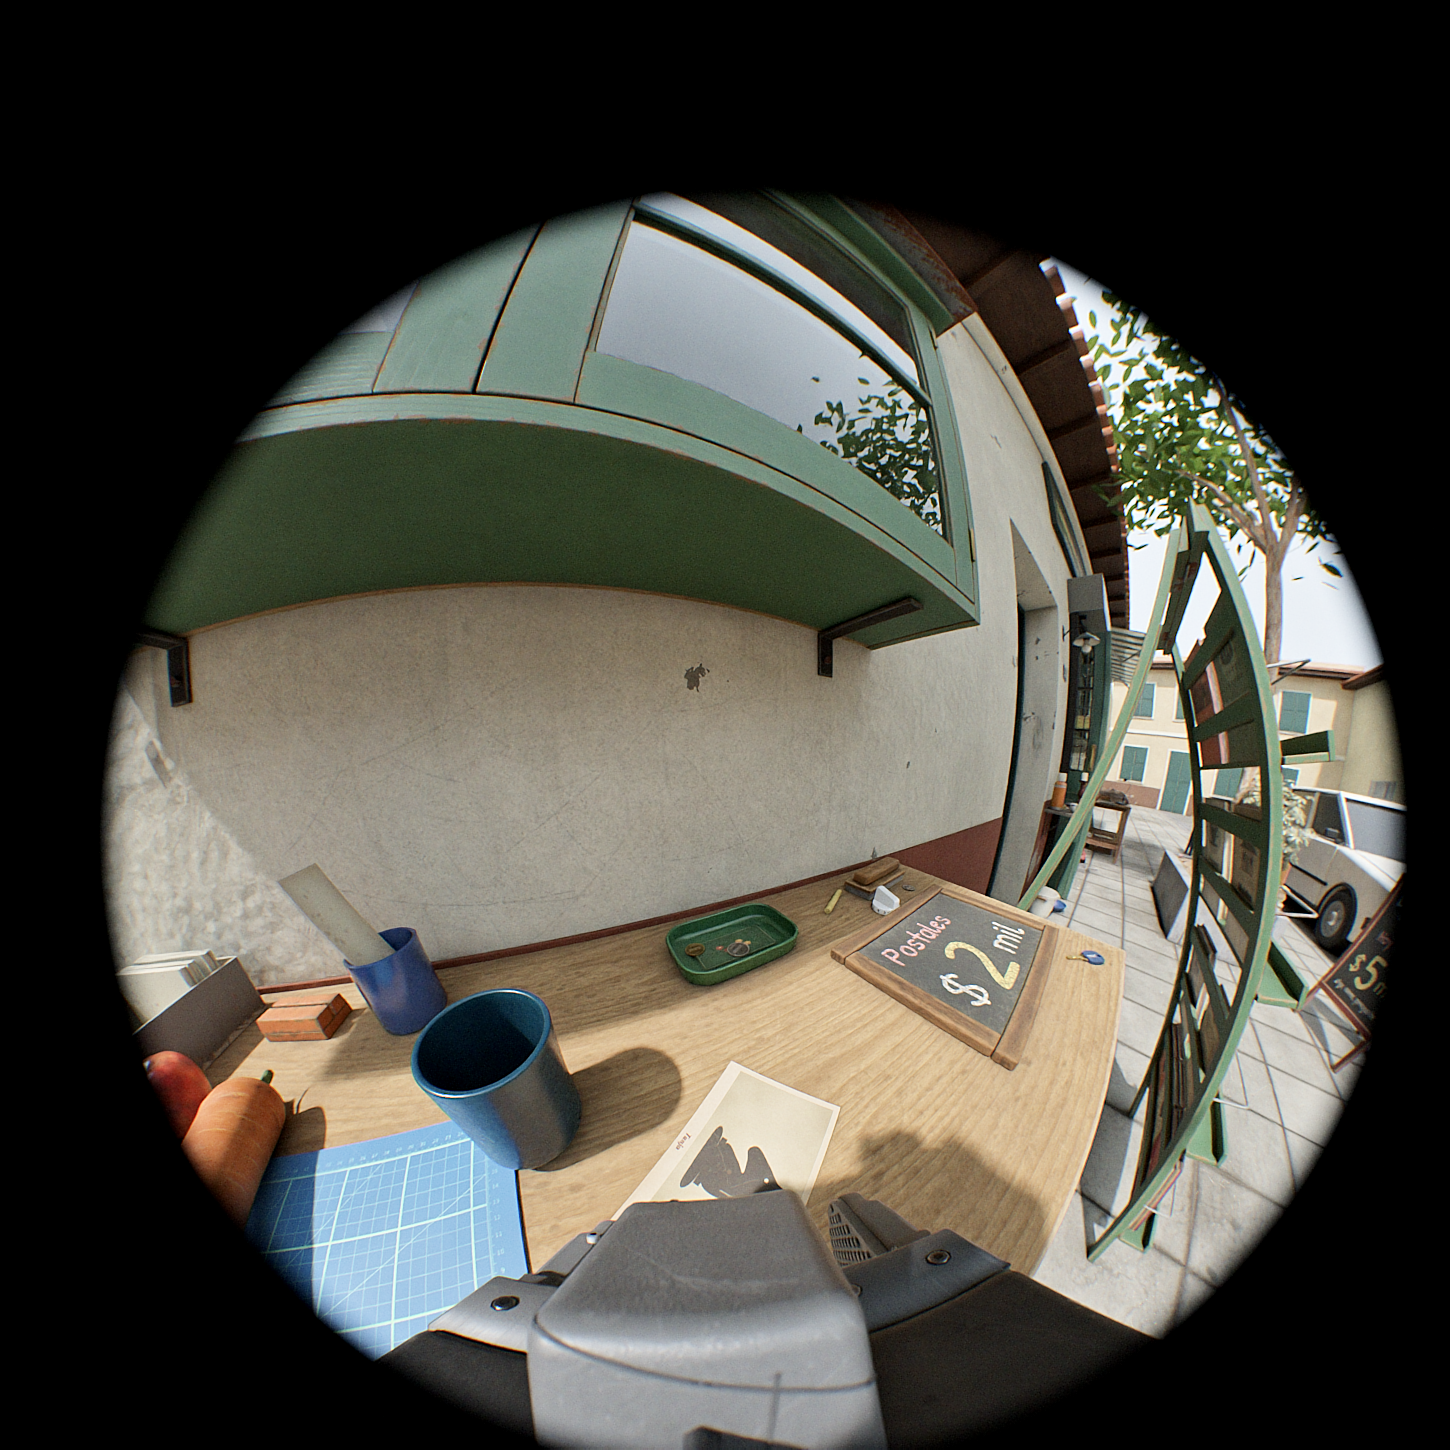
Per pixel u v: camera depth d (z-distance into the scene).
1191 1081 0.220
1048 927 0.329
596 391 0.077
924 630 0.376
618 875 0.373
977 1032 0.201
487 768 0.265
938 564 0.249
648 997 0.277
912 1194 0.107
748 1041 0.231
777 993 0.288
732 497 0.156
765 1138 0.150
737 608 0.351
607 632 0.291
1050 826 1.875
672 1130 0.154
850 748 0.523
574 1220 0.090
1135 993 0.905
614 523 0.170
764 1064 0.209
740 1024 0.250
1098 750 1.565
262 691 0.105
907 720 0.591
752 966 0.318
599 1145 0.136
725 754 0.407
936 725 0.656
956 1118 0.146
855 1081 0.189
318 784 0.164
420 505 0.092
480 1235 0.066
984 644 0.722
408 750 0.215
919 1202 0.101
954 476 0.233
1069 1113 0.122
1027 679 1.519
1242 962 0.175
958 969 0.288
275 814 0.137
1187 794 6.344
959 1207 0.093
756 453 0.133
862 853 0.614
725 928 0.404
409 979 0.181
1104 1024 0.179
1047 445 0.799
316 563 0.082
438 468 0.074
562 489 0.124
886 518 0.200
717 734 0.394
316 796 0.164
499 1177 0.099
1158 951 1.110
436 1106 0.127
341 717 0.166
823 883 0.545
